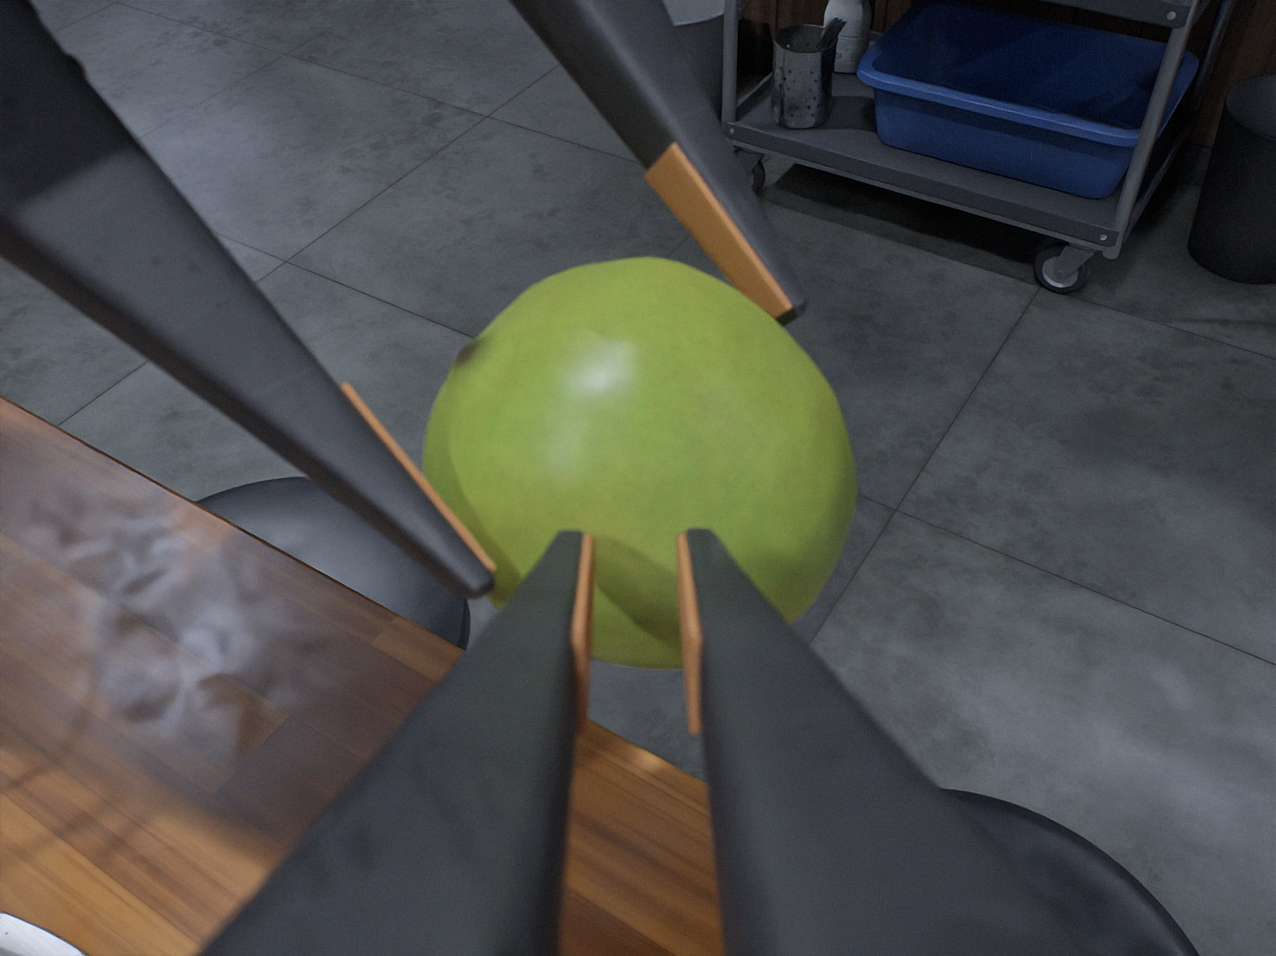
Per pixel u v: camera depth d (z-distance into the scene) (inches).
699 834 19.95
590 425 6.10
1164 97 62.90
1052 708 54.01
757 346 6.53
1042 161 72.86
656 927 18.85
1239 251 74.18
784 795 3.39
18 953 18.80
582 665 4.65
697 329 6.34
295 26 108.17
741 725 3.82
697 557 5.42
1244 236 73.29
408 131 93.73
